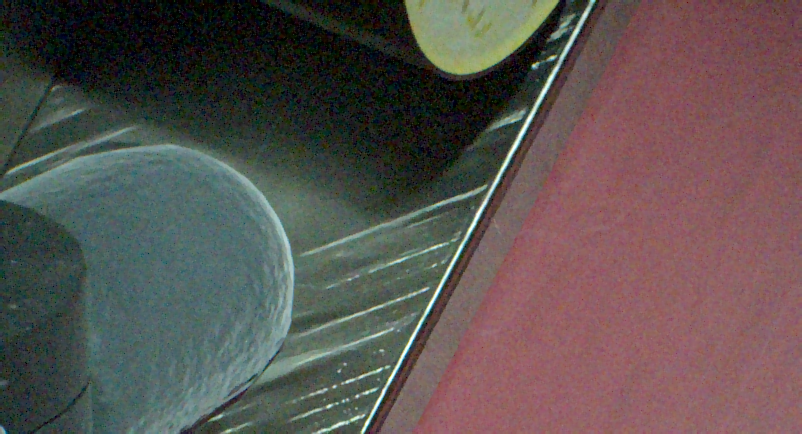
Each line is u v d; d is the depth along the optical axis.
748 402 0.342
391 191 0.343
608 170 0.360
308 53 0.354
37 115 0.366
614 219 0.357
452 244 0.338
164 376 0.130
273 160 0.351
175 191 0.135
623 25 0.358
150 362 0.129
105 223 0.130
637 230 0.356
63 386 0.120
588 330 0.353
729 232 0.351
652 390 0.347
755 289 0.347
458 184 0.340
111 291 0.127
